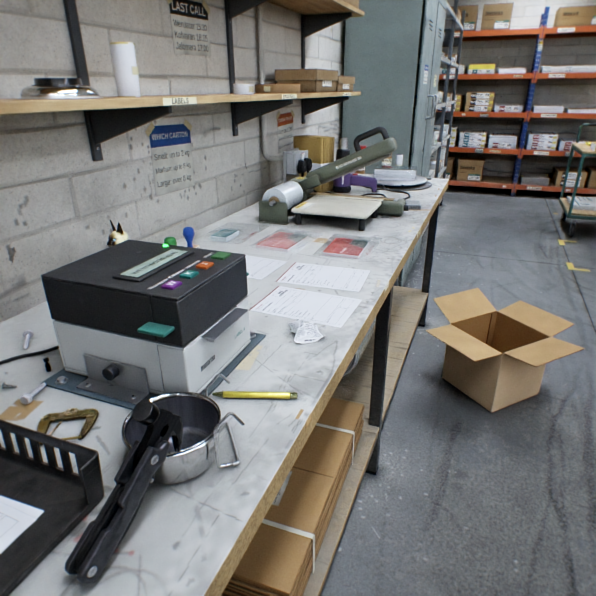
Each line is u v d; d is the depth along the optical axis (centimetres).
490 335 231.1
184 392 63.6
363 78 280.2
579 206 439.0
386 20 263.9
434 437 188.8
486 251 402.6
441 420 198.4
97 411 68.6
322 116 268.6
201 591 44.5
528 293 320.1
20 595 44.2
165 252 79.3
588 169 586.1
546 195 610.2
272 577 99.1
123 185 129.8
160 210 146.3
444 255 393.4
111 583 45.2
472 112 585.6
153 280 69.0
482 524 151.1
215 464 59.5
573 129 607.2
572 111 551.3
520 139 622.1
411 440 187.2
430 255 257.9
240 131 185.0
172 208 151.8
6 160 97.5
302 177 186.5
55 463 56.4
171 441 63.3
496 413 202.5
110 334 70.8
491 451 181.4
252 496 54.8
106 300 68.2
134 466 48.3
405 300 257.3
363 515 154.5
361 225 155.4
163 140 142.4
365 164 171.6
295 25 217.2
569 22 519.8
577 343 257.4
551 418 199.3
